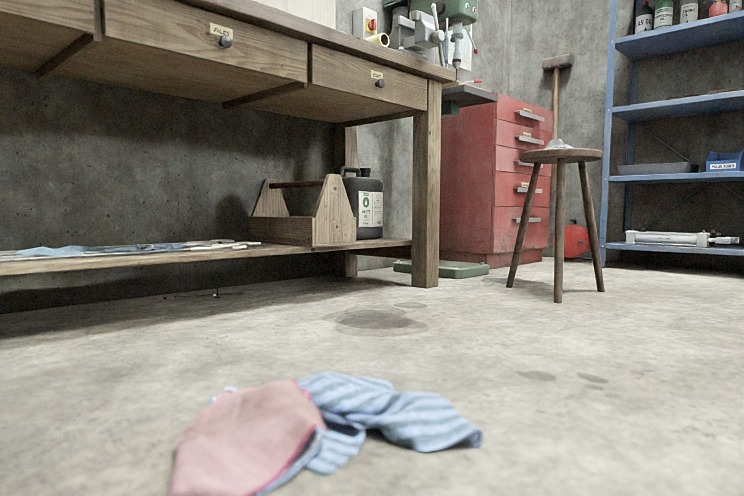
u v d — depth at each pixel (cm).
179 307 165.9
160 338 126.1
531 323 144.5
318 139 240.1
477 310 163.0
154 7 121.7
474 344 121.7
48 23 107.1
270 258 224.6
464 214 280.7
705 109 267.3
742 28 249.7
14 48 127.9
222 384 93.2
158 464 63.9
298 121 230.9
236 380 95.4
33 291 160.1
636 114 282.0
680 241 263.0
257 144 216.0
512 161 277.9
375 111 207.9
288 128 227.1
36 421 76.7
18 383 93.3
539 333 132.8
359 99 185.4
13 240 155.4
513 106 274.8
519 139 275.2
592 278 241.0
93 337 126.8
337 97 182.2
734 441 71.0
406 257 218.2
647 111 273.3
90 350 115.2
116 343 121.3
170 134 188.6
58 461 64.6
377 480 60.4
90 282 172.0
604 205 282.0
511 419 78.1
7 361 106.7
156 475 61.3
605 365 105.6
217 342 122.6
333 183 172.1
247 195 214.1
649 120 301.2
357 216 205.5
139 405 83.1
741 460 65.6
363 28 246.0
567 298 185.9
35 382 93.9
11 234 155.0
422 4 248.7
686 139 288.5
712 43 272.2
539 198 304.4
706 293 198.4
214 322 144.2
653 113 278.9
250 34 141.0
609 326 141.2
